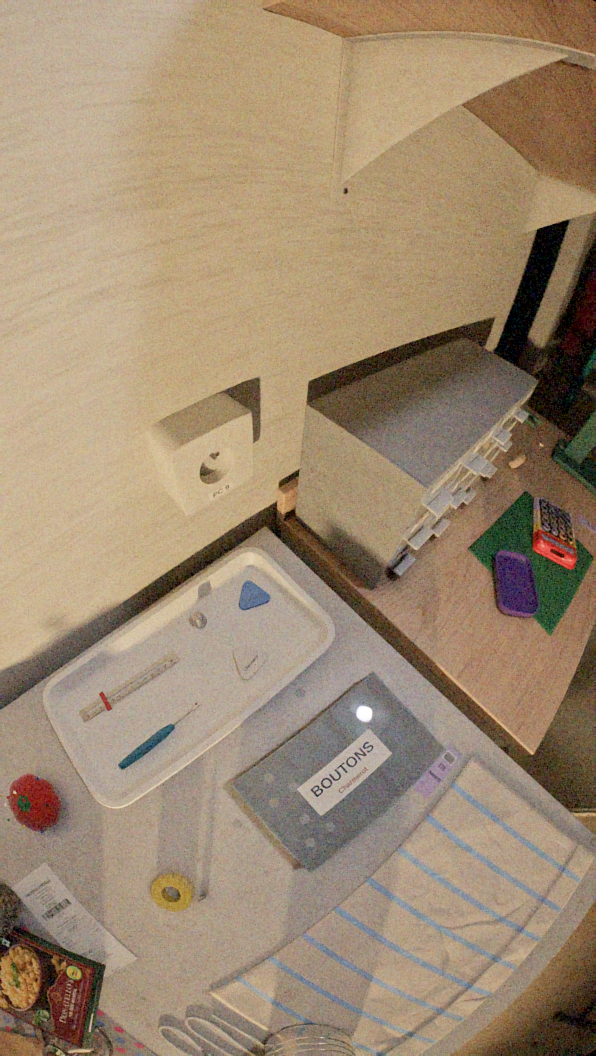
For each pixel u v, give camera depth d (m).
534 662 0.413
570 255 0.986
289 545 0.575
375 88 0.134
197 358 0.284
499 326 0.748
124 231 0.167
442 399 0.406
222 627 0.438
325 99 0.150
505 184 0.351
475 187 0.324
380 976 0.170
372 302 0.383
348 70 0.128
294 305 0.312
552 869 0.228
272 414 0.406
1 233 0.114
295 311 0.319
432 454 0.340
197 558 0.494
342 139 0.189
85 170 0.119
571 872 0.215
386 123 0.157
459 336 0.618
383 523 0.386
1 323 0.153
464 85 0.095
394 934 0.209
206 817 0.302
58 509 0.278
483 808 0.300
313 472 0.439
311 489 0.464
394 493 0.347
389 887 0.250
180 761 0.319
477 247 0.438
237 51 0.091
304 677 0.408
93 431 0.259
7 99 0.051
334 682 0.405
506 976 0.132
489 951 0.169
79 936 0.177
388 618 0.457
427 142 0.228
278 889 0.253
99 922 0.198
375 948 0.198
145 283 0.205
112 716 0.359
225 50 0.087
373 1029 0.110
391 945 0.199
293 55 0.105
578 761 0.544
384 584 0.487
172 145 0.136
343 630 0.445
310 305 0.325
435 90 0.111
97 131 0.102
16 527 0.253
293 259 0.271
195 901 0.237
